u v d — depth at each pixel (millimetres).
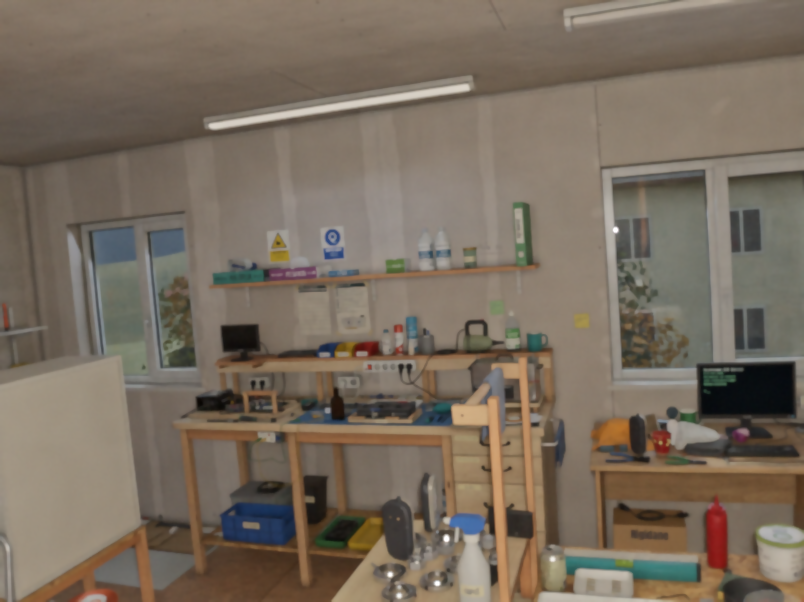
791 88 3057
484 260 3592
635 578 1763
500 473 1477
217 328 4157
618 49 2812
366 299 3824
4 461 2016
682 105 3215
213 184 4075
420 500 3832
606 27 2497
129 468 2550
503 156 3511
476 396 1630
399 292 3759
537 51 2768
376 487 3912
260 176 3969
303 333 3969
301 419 3412
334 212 3840
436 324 3708
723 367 3062
